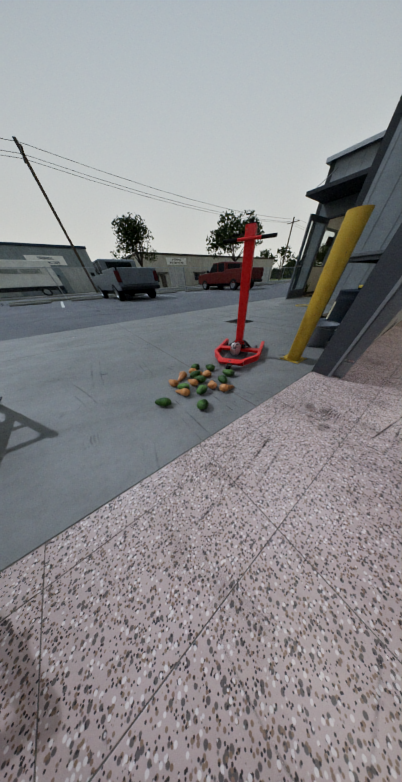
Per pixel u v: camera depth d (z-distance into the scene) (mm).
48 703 281
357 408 861
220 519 487
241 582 384
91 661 311
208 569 403
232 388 1071
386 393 956
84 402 1012
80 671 303
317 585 375
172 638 327
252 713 268
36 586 393
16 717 273
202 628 336
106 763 244
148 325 2818
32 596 380
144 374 1292
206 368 1333
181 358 1531
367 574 386
